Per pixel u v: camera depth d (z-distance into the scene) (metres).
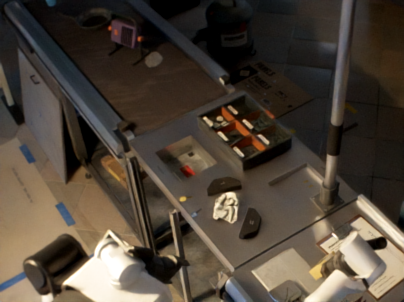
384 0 4.819
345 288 1.595
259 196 2.427
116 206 3.358
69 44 3.054
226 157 2.550
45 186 3.641
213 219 2.363
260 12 4.691
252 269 2.231
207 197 2.426
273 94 4.083
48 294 1.636
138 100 2.768
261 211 2.383
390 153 3.774
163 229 3.260
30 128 3.904
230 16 3.958
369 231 2.320
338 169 3.695
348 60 1.857
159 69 2.900
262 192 2.438
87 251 3.359
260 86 4.133
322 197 2.369
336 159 2.209
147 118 2.695
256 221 2.320
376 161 3.734
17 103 4.110
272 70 4.235
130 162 2.631
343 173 3.676
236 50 4.169
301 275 2.215
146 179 3.458
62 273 1.590
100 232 3.437
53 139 3.530
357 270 1.650
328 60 4.318
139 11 3.191
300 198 2.453
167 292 1.566
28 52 3.389
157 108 2.733
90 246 3.382
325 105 4.030
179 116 2.698
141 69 2.903
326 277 1.806
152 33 3.082
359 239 1.610
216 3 3.999
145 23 3.141
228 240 2.305
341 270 1.713
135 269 1.473
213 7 3.989
